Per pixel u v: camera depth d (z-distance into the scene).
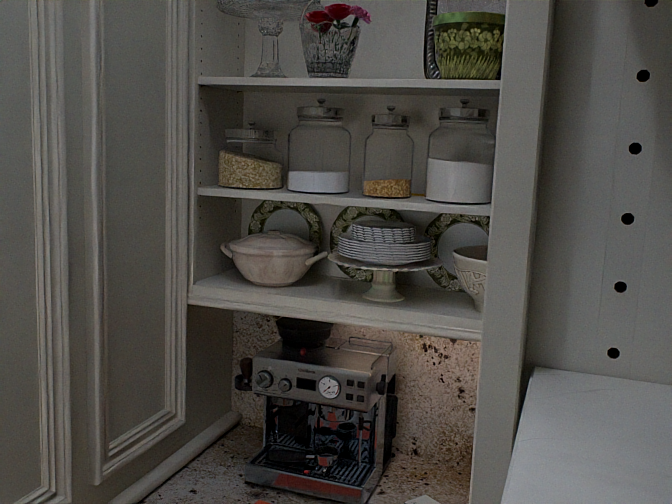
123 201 1.620
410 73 1.918
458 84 1.601
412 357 2.018
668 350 0.324
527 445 0.251
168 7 1.713
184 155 1.803
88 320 1.531
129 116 1.613
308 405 1.904
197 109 1.825
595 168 0.323
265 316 2.159
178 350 1.879
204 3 1.838
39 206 1.358
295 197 1.773
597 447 0.252
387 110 1.953
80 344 1.523
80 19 1.432
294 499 1.788
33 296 1.376
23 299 1.352
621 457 0.245
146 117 1.676
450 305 1.764
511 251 0.316
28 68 1.312
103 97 1.493
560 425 0.270
